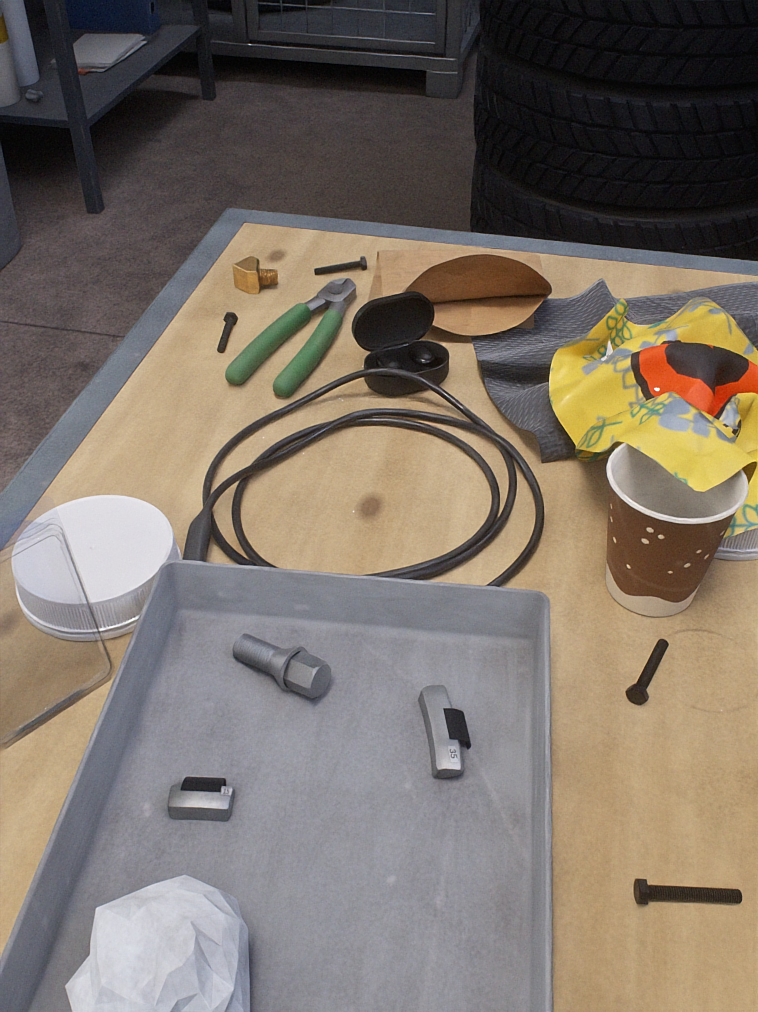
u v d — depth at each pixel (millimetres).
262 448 653
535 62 1651
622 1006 389
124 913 371
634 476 542
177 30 2945
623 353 618
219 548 583
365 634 527
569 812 453
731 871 431
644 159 1659
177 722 485
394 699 496
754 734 485
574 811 453
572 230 1777
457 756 460
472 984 391
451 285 767
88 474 634
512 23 1653
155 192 2620
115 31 2920
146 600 497
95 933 369
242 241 874
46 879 393
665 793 460
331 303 772
